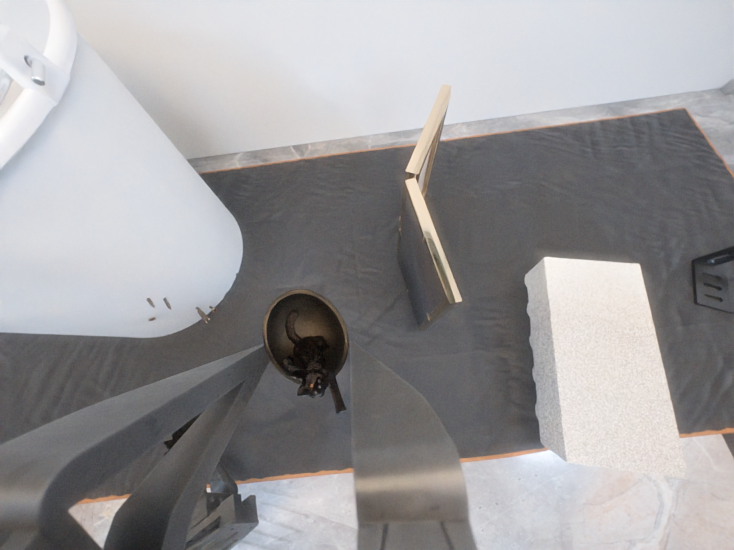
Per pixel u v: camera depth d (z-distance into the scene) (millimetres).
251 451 338
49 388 379
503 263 401
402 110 460
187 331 395
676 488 302
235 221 440
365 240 427
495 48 382
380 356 367
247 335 388
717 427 318
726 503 295
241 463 335
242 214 458
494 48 382
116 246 229
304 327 130
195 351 385
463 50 380
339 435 338
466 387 348
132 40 328
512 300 382
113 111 211
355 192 459
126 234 233
